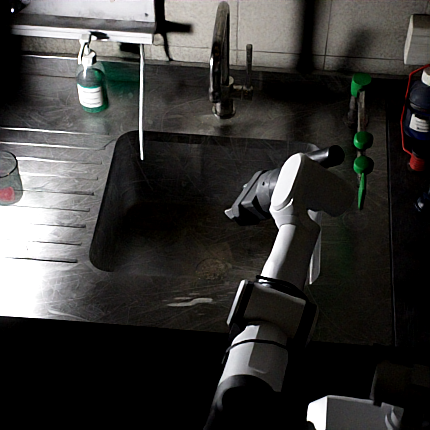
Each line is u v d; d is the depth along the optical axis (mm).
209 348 1830
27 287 1779
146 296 1765
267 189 1618
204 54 2112
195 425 2082
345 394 1913
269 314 1405
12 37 2131
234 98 2050
